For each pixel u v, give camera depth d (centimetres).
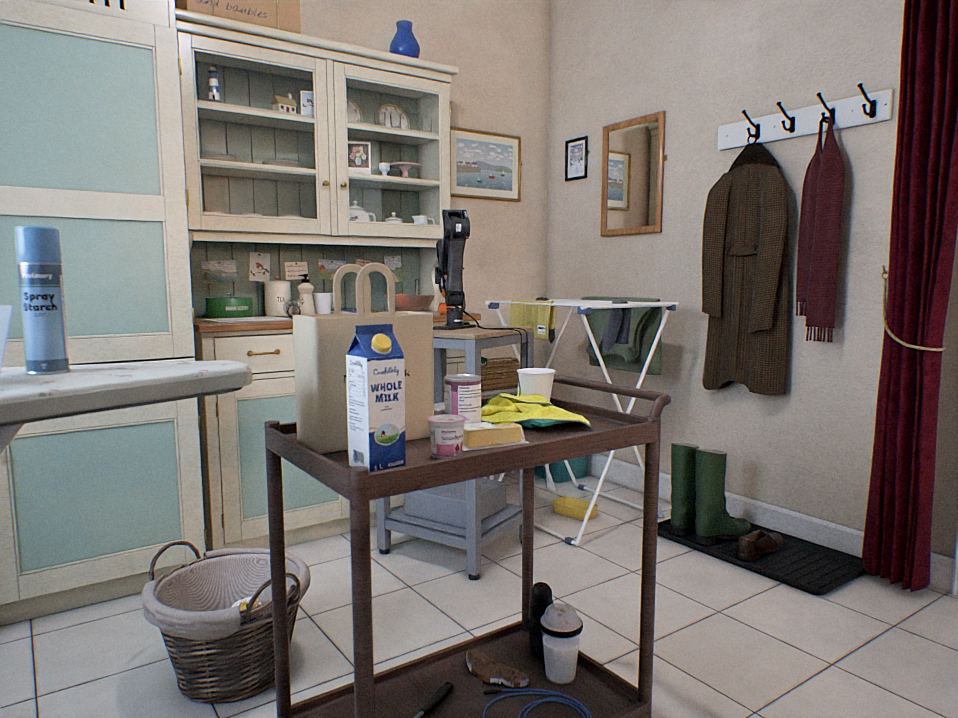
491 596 221.8
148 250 212.0
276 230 262.8
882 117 229.2
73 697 168.7
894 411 218.2
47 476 202.6
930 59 199.3
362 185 302.2
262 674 169.1
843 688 171.6
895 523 219.6
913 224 205.5
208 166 250.6
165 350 217.0
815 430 258.6
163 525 222.8
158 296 215.0
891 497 222.8
